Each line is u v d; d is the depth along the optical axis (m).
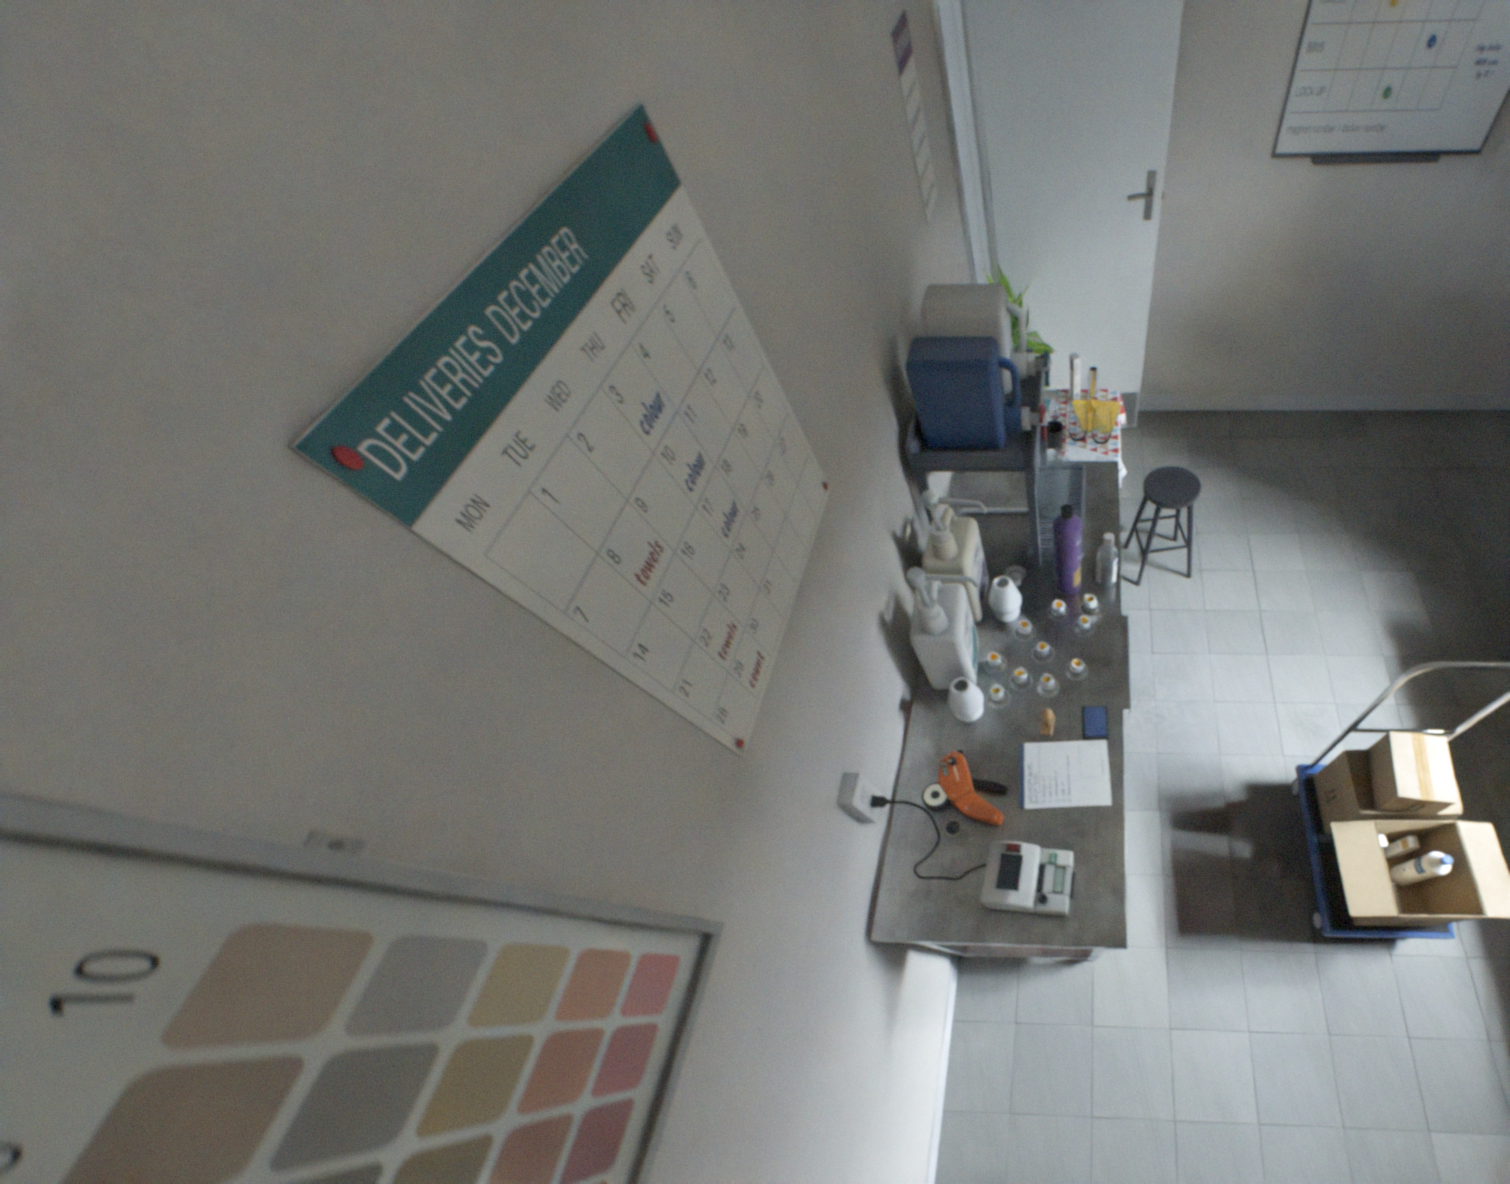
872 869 1.099
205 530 0.255
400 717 0.329
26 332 0.211
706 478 0.587
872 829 1.094
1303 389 3.110
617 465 0.475
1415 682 2.363
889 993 1.218
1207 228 2.466
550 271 0.412
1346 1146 1.644
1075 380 1.993
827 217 0.849
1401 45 1.966
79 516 0.223
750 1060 0.697
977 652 1.335
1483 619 2.505
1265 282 2.647
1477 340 2.850
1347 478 2.944
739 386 0.639
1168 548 2.484
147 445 0.238
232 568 0.263
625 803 0.495
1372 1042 1.763
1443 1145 1.639
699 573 0.579
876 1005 1.139
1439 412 3.175
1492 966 1.855
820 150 0.822
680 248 0.542
